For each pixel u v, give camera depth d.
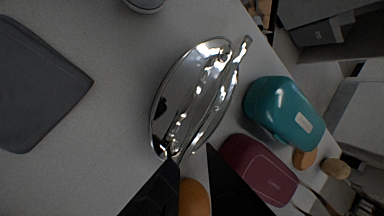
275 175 0.176
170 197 0.055
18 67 0.089
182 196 0.130
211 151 0.052
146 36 0.119
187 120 0.122
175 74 0.109
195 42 0.139
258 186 0.165
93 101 0.113
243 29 0.160
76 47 0.101
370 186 2.577
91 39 0.104
